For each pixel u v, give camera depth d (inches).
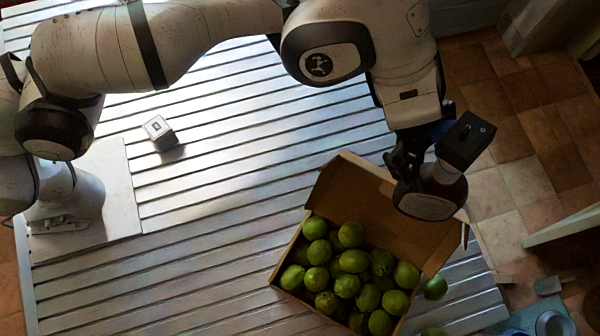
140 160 48.43
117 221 45.81
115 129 49.45
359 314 40.95
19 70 25.06
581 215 72.75
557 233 68.51
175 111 50.46
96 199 45.11
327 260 40.54
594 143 86.46
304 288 42.87
